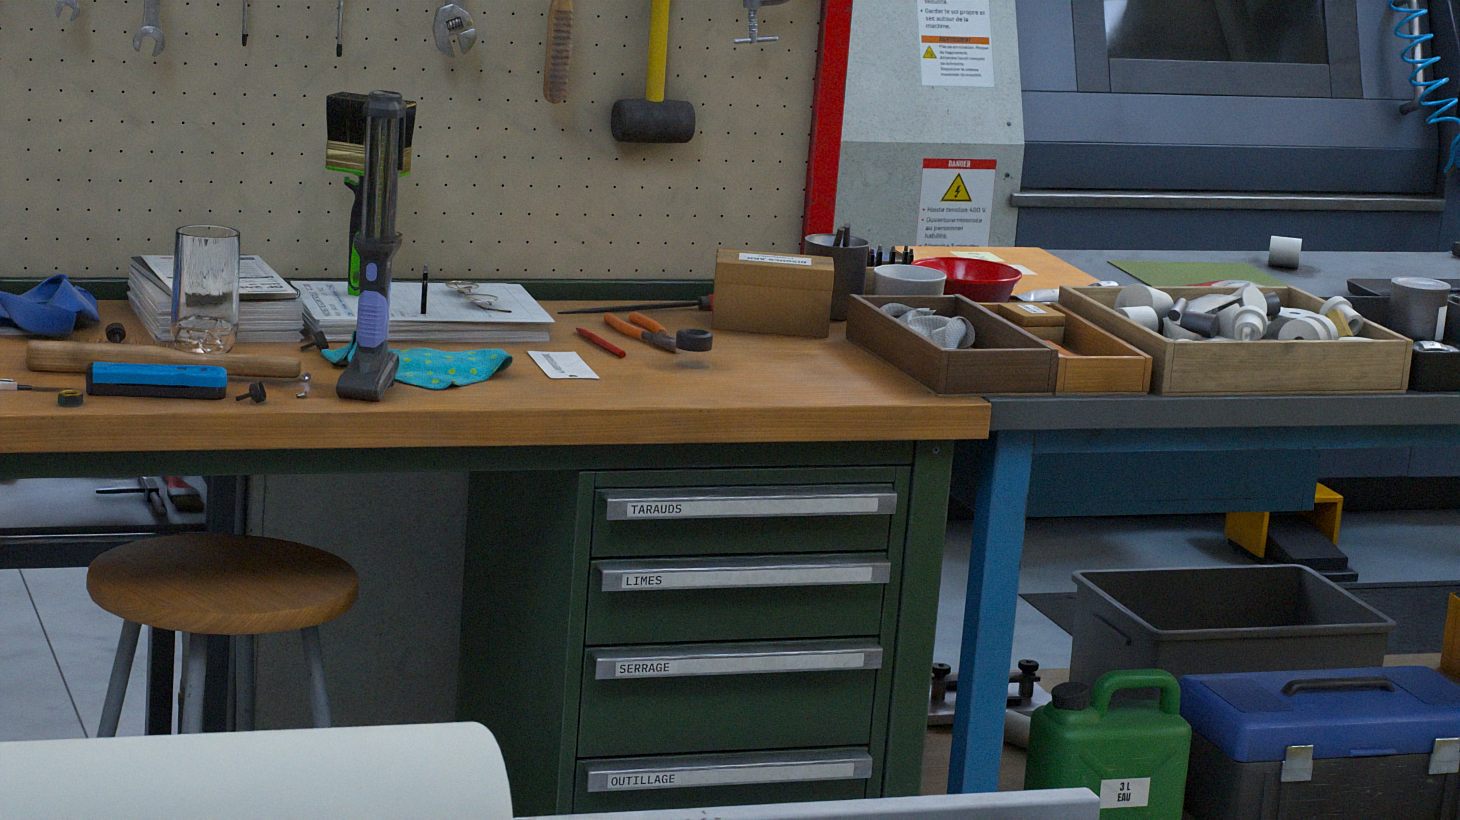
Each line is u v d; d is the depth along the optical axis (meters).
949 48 6.155
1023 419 3.947
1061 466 4.312
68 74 4.036
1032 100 6.228
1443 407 4.136
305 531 4.336
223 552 3.958
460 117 4.211
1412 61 6.391
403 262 4.236
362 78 4.156
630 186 4.310
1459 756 4.411
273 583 3.854
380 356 3.713
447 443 3.696
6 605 5.555
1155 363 4.022
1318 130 6.424
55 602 5.590
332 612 3.817
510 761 4.088
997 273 4.434
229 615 3.737
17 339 3.853
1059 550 6.360
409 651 4.427
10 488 4.431
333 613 3.819
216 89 4.100
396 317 3.987
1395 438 4.166
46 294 4.002
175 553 3.940
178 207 4.123
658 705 3.903
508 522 4.089
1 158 4.036
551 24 4.164
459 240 4.253
